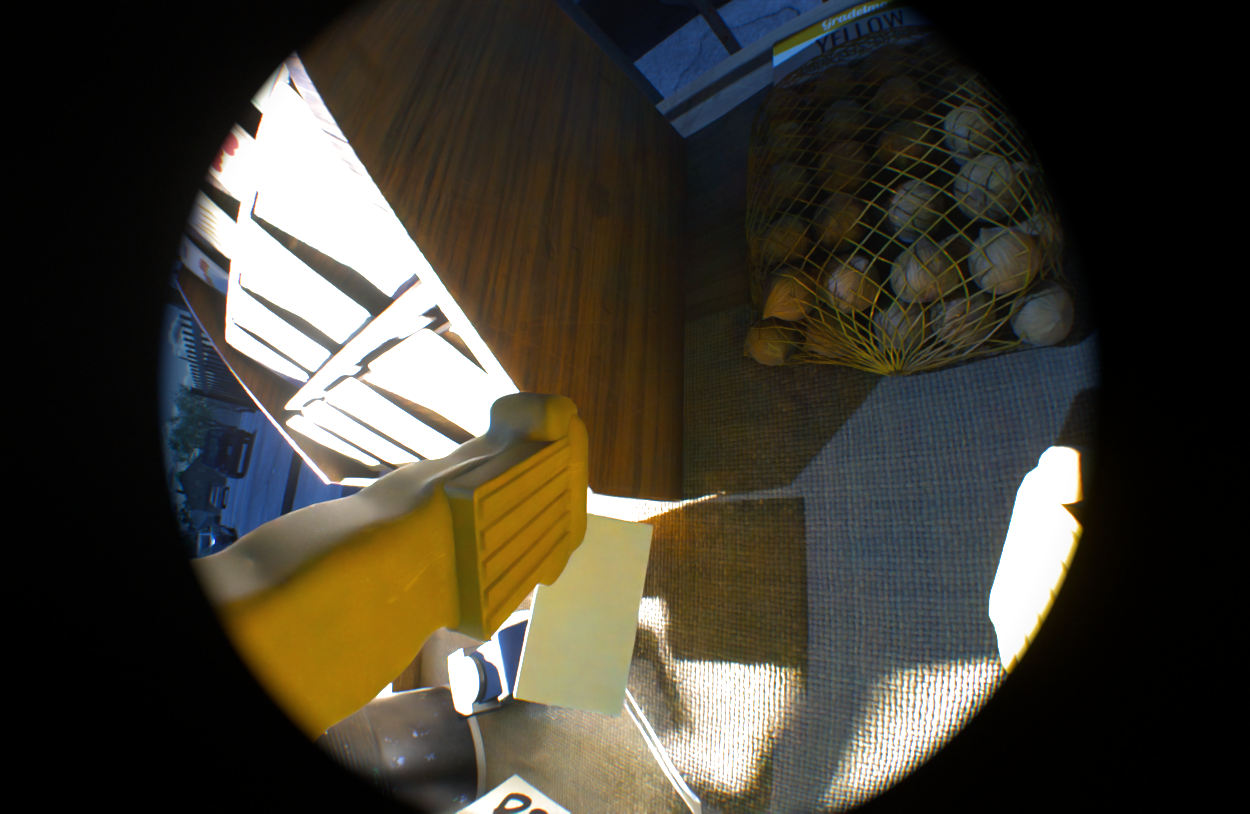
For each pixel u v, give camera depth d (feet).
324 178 0.519
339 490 11.304
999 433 0.421
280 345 1.113
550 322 0.527
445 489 0.184
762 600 0.555
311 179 0.526
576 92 0.639
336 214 0.575
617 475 0.576
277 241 0.706
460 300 0.436
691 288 0.796
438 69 0.447
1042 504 0.178
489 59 0.509
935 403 0.475
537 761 0.739
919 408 0.487
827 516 0.529
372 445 1.192
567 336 0.545
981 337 0.419
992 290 0.378
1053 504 0.168
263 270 0.781
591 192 0.628
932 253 0.397
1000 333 0.434
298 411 1.439
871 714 0.425
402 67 0.411
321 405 1.024
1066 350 0.386
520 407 0.259
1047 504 0.175
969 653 0.380
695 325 0.763
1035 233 0.375
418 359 0.611
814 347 0.543
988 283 0.374
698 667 0.587
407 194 0.404
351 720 0.731
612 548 0.511
